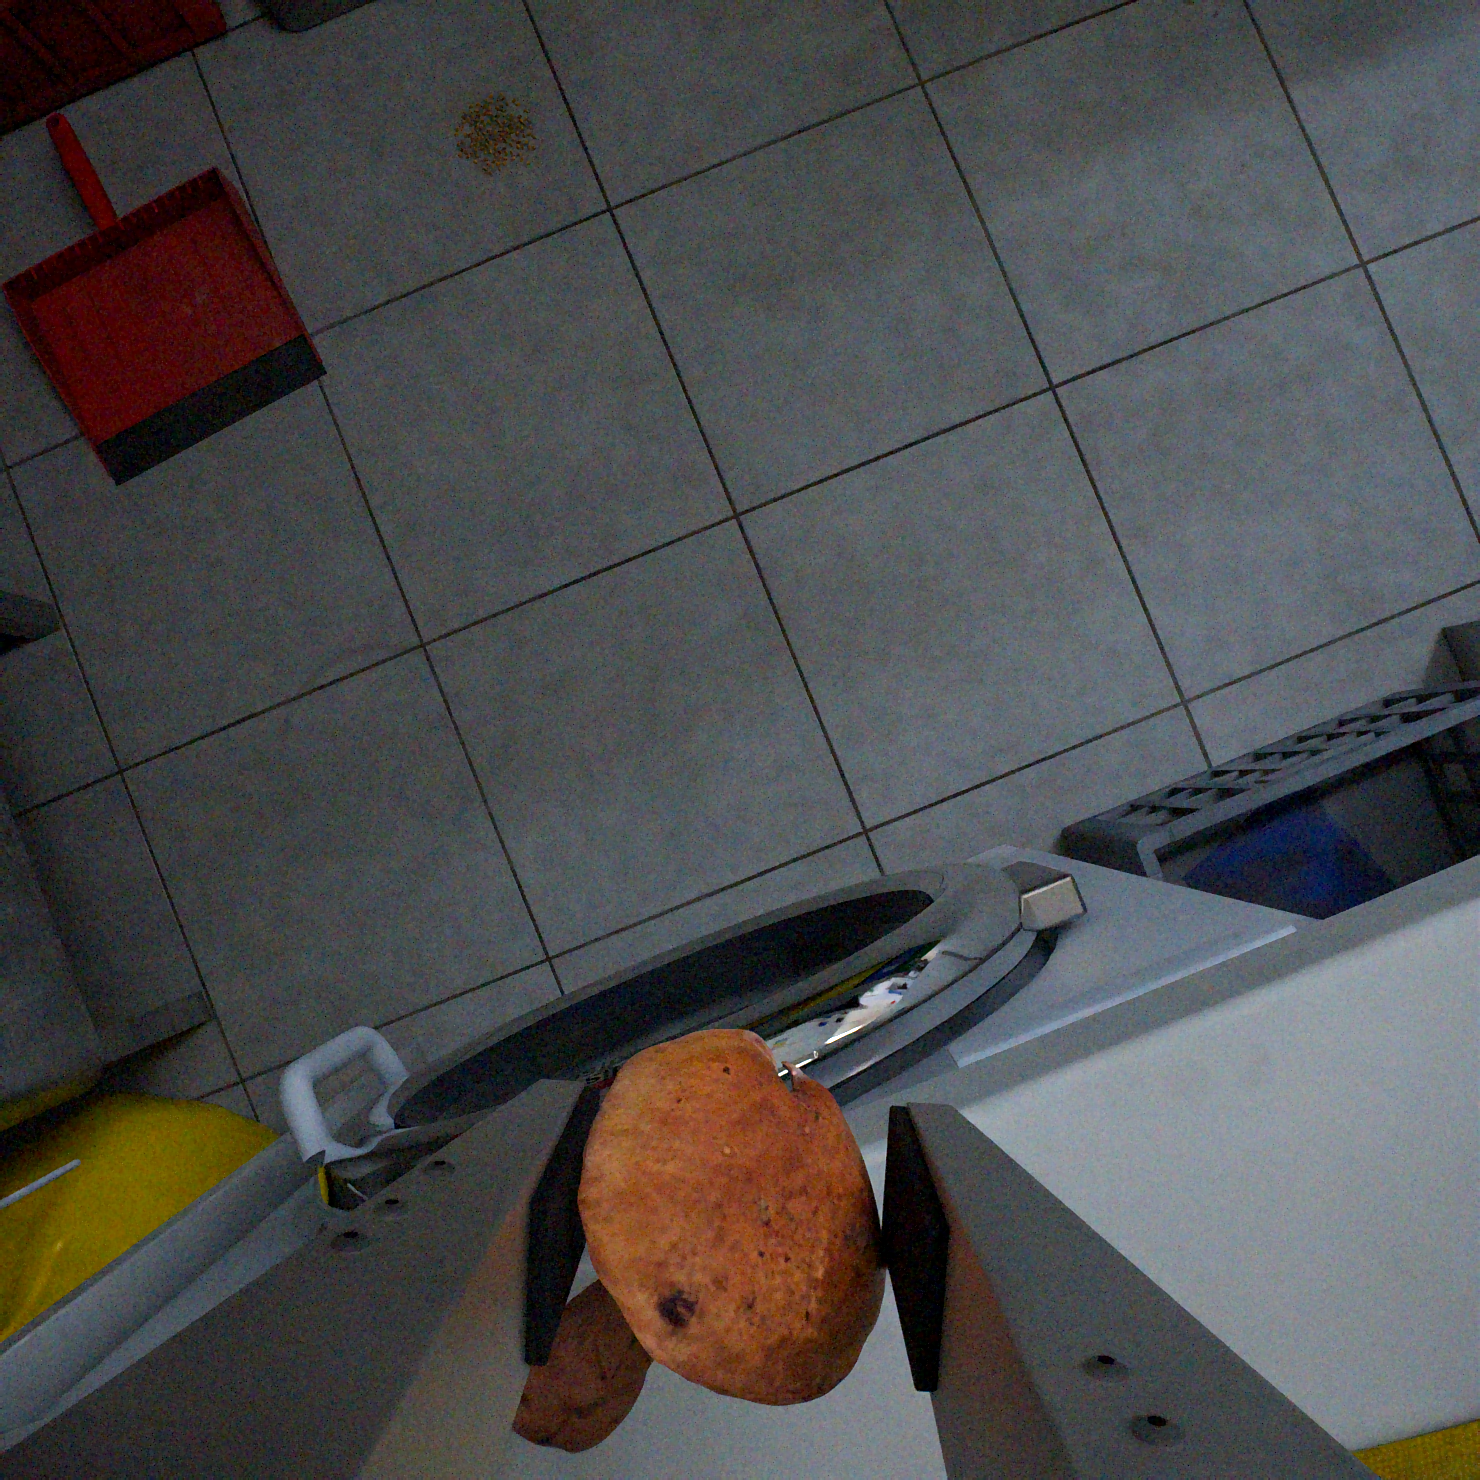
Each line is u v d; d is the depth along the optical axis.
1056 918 0.652
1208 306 1.151
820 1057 0.508
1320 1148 0.245
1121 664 1.150
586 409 1.167
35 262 1.185
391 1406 0.066
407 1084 0.753
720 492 1.163
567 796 1.164
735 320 1.164
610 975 0.895
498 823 1.166
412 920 1.167
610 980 0.888
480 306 1.171
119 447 1.174
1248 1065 0.246
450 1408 0.078
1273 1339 0.245
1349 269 1.149
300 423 1.175
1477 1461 0.242
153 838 1.175
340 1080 1.168
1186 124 1.153
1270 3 1.152
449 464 1.170
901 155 1.161
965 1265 0.096
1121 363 1.153
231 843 1.173
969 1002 0.552
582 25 1.171
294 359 1.171
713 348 1.164
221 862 1.173
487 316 1.171
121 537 1.179
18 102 1.161
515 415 1.169
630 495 1.165
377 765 1.170
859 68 1.163
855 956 0.557
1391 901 0.268
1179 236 1.152
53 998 0.921
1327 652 1.144
